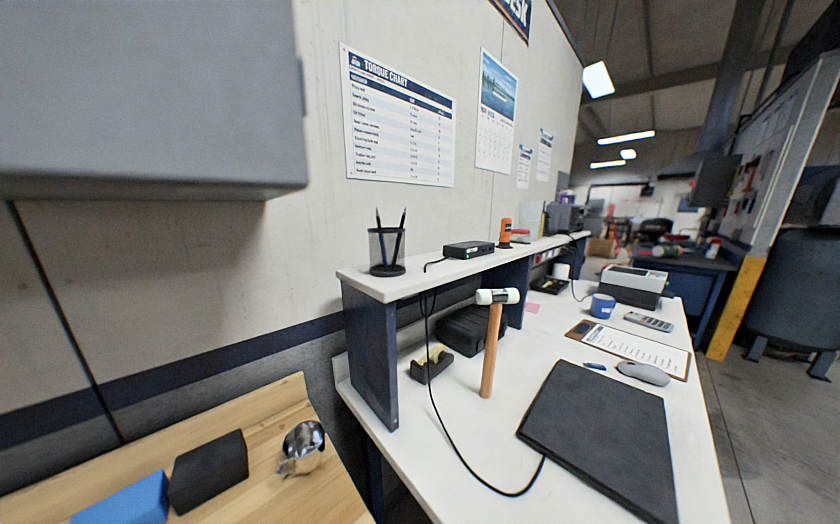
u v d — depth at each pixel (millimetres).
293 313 541
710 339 1989
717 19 3380
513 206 1197
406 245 743
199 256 405
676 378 601
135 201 339
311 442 442
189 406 434
